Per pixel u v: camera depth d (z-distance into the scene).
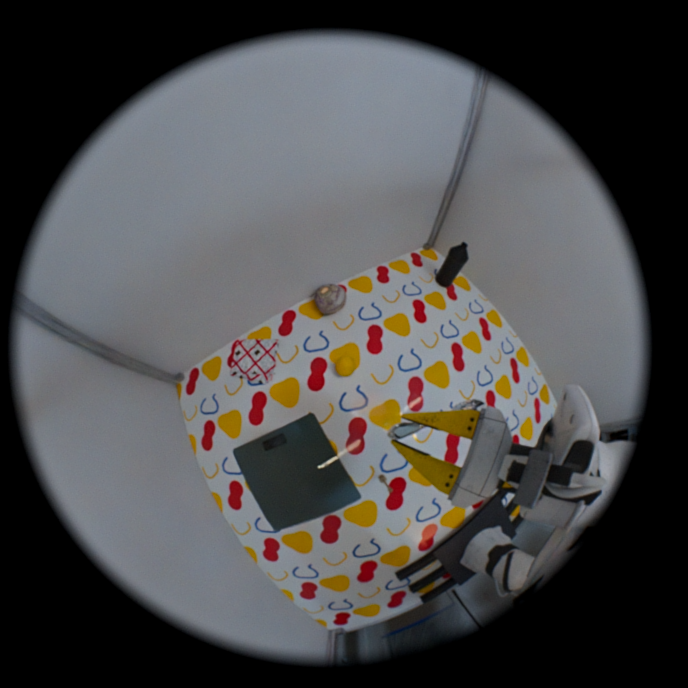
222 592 0.130
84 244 0.101
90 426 0.155
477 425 0.141
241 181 0.238
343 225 0.471
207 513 0.332
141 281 0.257
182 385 0.570
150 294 0.296
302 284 0.605
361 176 0.342
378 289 0.680
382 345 0.586
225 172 0.204
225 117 0.110
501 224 0.392
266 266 0.461
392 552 0.310
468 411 0.151
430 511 0.359
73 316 0.149
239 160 0.198
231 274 0.415
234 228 0.318
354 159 0.291
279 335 0.625
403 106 0.164
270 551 0.328
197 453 0.467
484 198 0.384
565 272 0.246
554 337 0.374
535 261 0.343
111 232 0.137
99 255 0.143
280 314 0.661
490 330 0.579
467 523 0.307
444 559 0.244
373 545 0.330
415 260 0.744
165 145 0.095
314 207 0.376
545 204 0.194
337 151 0.260
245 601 0.140
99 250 0.137
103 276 0.175
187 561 0.150
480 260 0.574
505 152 0.186
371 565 0.294
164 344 0.431
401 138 0.256
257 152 0.200
